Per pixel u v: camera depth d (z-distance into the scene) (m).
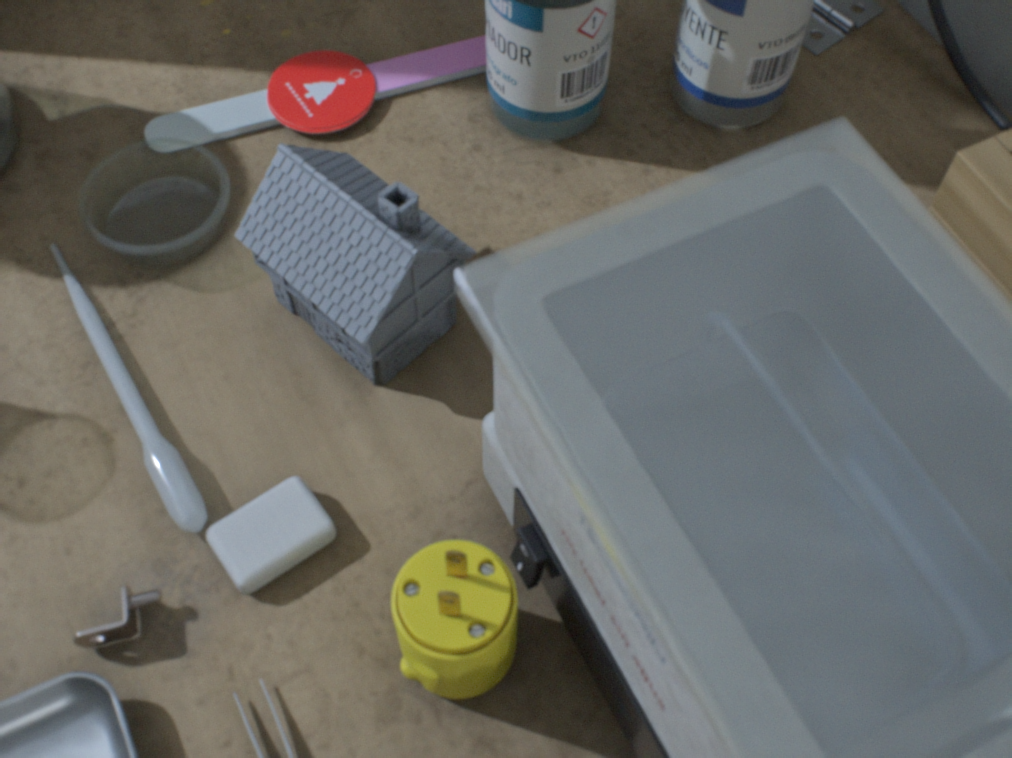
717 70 0.482
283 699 0.377
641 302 0.340
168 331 0.454
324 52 0.529
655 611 0.275
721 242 0.334
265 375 0.443
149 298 0.462
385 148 0.506
